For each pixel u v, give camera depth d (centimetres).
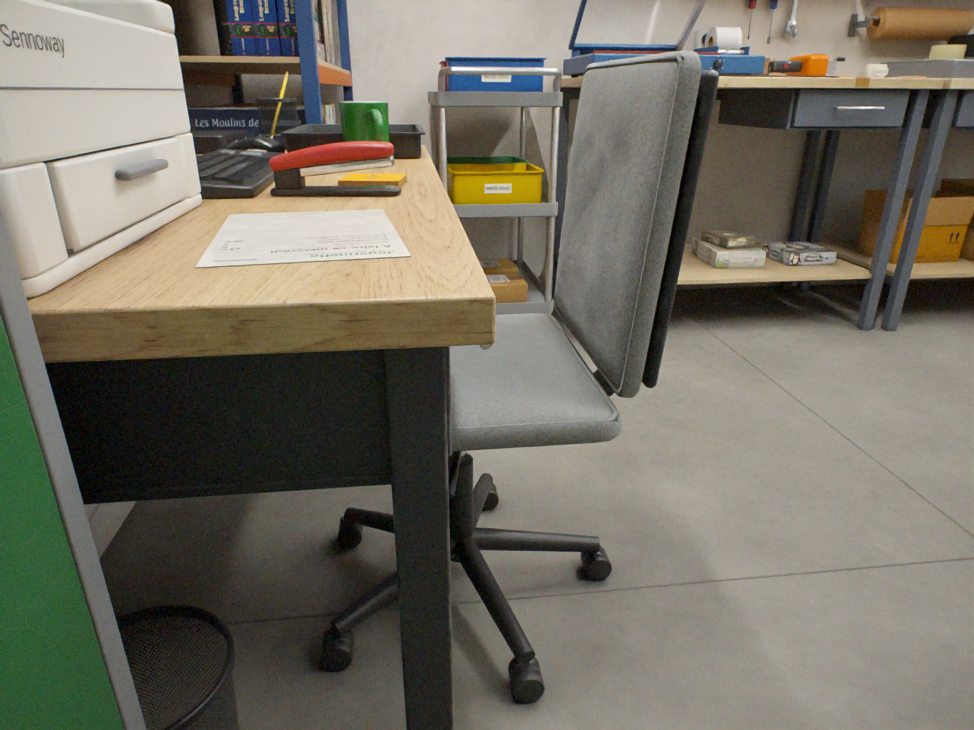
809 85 213.3
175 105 62.5
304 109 151.2
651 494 150.2
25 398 30.6
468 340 39.8
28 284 37.7
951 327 258.6
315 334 38.5
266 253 48.3
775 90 227.9
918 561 129.1
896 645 109.4
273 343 38.4
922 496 150.1
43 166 39.1
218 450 46.9
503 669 104.5
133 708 39.9
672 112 74.2
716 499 148.4
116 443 45.7
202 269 44.4
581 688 101.2
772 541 134.6
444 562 48.5
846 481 155.6
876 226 269.6
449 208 68.0
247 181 77.2
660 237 79.1
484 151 272.1
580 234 105.3
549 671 104.2
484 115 266.7
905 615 115.7
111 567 126.3
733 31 233.2
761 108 237.2
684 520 141.1
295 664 105.2
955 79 216.6
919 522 140.8
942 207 255.3
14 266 29.8
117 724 37.8
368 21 248.6
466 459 112.1
